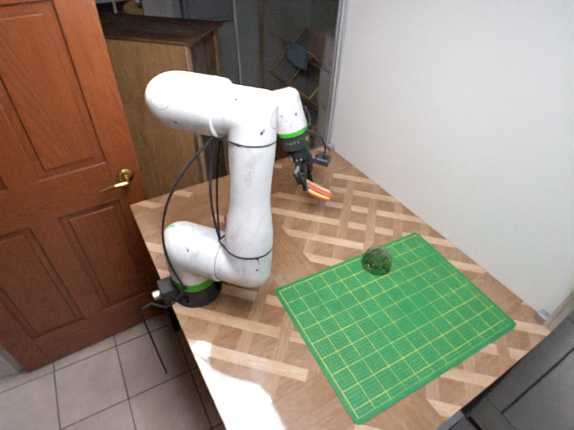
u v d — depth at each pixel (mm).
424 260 1253
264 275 946
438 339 1027
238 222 849
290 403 888
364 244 1306
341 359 976
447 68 1105
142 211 1404
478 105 1058
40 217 1359
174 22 2051
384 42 1285
